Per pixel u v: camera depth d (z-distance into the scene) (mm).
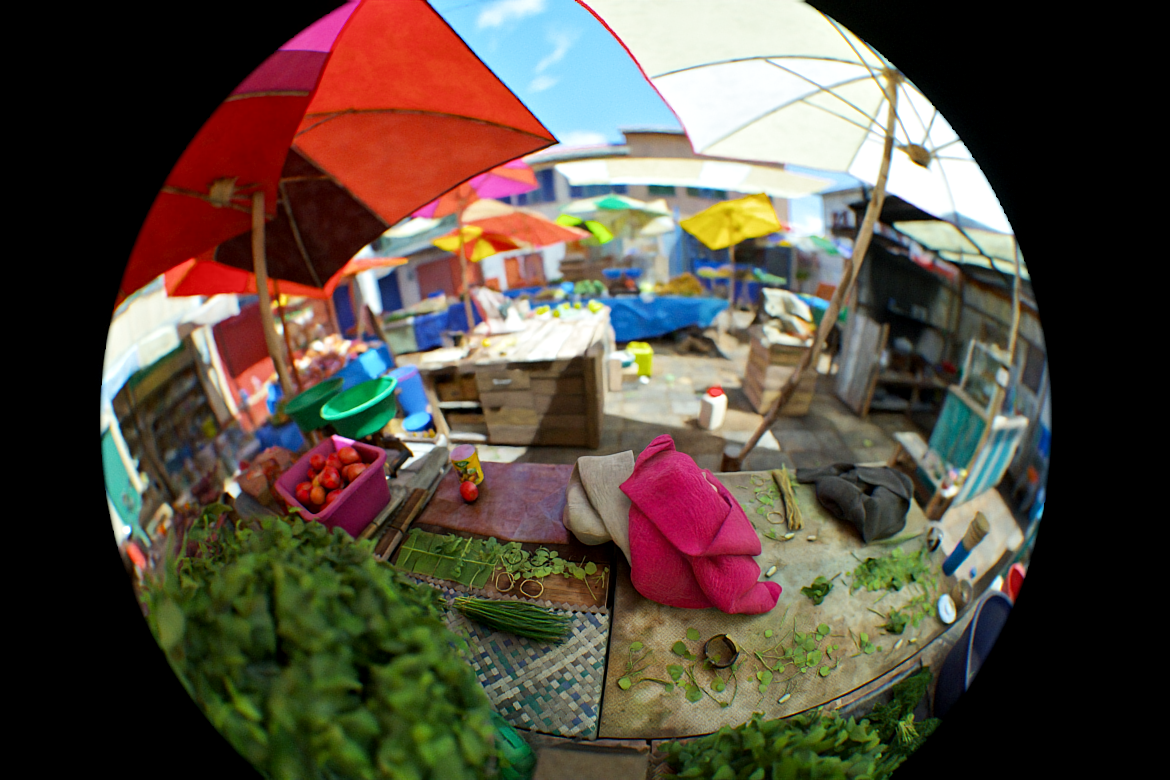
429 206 2570
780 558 527
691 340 4019
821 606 391
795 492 682
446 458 1181
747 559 477
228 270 944
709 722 270
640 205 4447
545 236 5089
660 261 5774
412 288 9725
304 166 566
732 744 183
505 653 415
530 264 9020
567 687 356
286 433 1579
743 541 441
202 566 101
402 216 1042
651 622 470
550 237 5052
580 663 396
